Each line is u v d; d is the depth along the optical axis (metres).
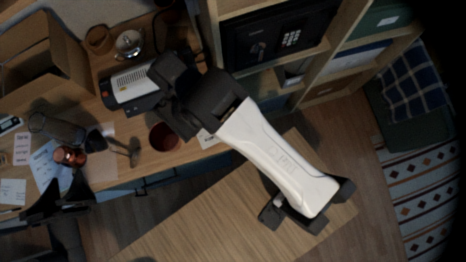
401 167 1.417
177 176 0.867
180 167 0.960
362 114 1.502
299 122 1.563
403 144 1.220
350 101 1.525
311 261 1.447
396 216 1.389
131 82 0.756
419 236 1.343
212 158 0.973
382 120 1.348
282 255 0.739
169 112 0.448
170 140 0.785
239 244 0.764
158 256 0.800
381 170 1.442
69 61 0.726
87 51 0.884
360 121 1.500
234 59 0.749
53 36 0.640
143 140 0.801
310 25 0.660
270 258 0.744
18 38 0.694
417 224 1.355
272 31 0.647
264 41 0.689
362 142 1.483
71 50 0.758
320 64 0.923
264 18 0.588
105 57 0.866
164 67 0.324
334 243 1.438
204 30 0.716
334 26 0.732
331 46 0.796
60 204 0.386
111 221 1.685
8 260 1.793
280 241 0.745
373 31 0.792
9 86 0.777
